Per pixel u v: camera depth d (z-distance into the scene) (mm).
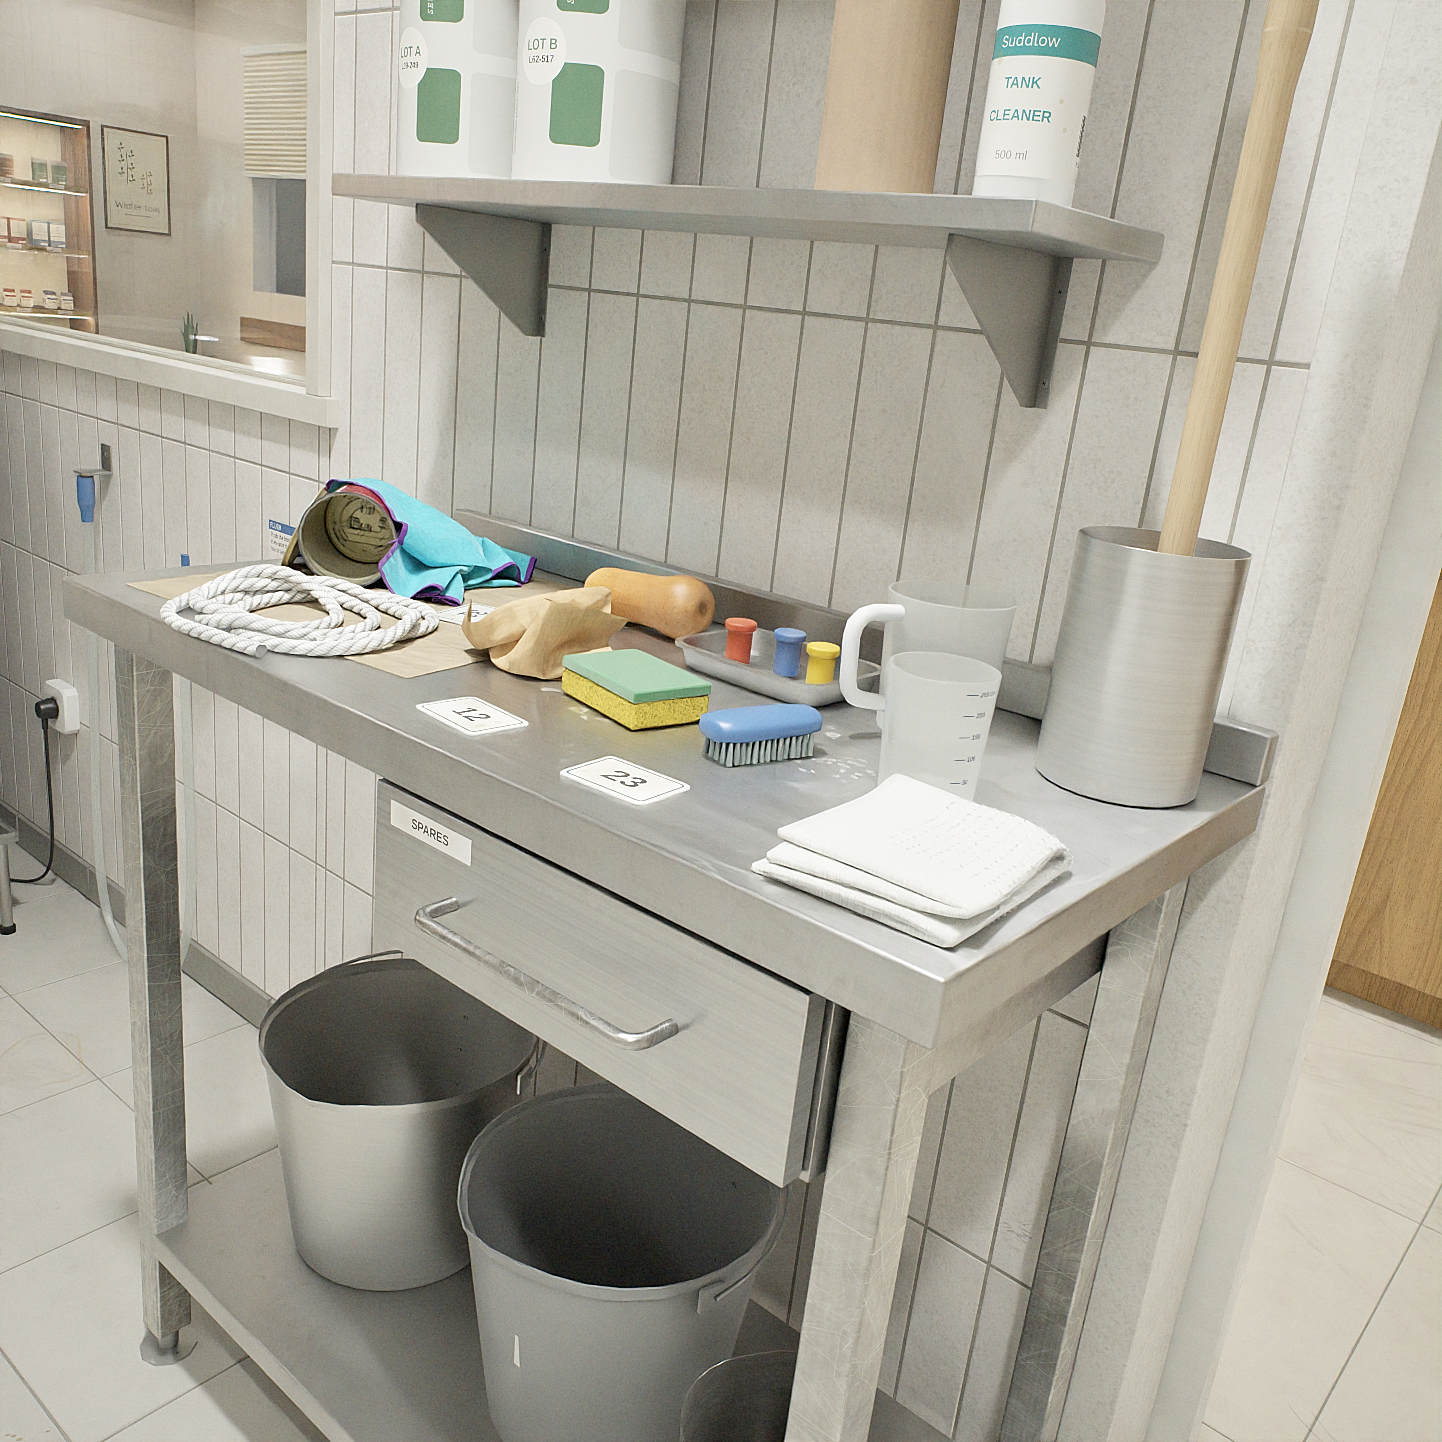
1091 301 972
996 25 983
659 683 920
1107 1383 1122
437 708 904
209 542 1876
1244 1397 1517
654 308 1251
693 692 925
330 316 1592
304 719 931
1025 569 1044
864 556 1143
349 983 1435
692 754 873
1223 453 928
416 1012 1471
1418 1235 1838
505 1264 1033
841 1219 715
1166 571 813
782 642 1062
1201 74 894
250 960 2014
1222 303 802
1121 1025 979
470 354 1437
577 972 781
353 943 1809
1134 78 924
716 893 693
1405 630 991
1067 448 1004
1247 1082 1135
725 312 1196
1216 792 911
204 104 7549
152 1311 1391
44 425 2161
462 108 1152
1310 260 870
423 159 1173
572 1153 1268
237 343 7758
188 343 7792
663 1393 1078
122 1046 1950
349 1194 1249
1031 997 895
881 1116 684
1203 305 919
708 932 702
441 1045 1478
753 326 1179
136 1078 1312
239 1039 1999
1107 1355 1117
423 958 886
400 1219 1267
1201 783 926
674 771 838
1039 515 1028
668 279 1234
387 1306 1290
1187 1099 1028
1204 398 819
